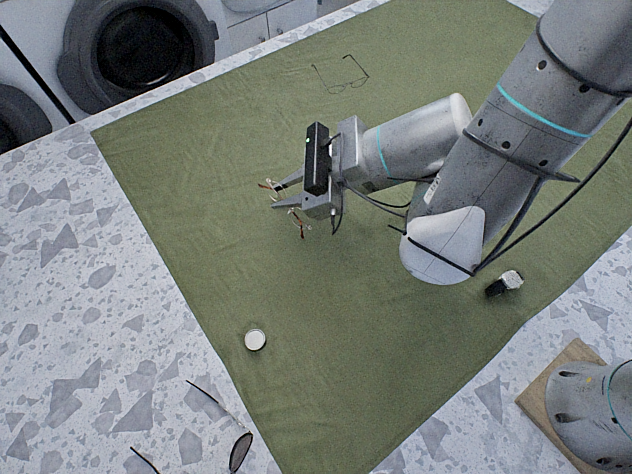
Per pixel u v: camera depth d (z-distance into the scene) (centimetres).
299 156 87.1
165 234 76.3
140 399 60.3
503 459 55.6
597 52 27.8
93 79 104.8
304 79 101.5
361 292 69.4
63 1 91.5
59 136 91.1
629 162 85.4
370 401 59.8
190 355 63.8
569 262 72.4
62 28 95.3
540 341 64.6
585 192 81.1
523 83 32.2
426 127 47.4
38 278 71.5
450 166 40.3
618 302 68.2
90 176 84.5
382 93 98.3
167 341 65.1
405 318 66.8
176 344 64.8
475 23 114.9
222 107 95.9
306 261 72.7
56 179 84.1
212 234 76.2
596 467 53.5
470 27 113.8
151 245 75.1
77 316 67.5
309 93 98.5
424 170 50.6
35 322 67.0
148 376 62.1
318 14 223.5
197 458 56.0
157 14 140.8
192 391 60.8
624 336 65.0
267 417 58.7
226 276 71.3
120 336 65.6
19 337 65.6
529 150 33.7
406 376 61.7
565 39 29.0
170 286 70.4
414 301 68.5
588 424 51.2
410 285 70.1
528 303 68.1
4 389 61.2
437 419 58.5
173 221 77.9
